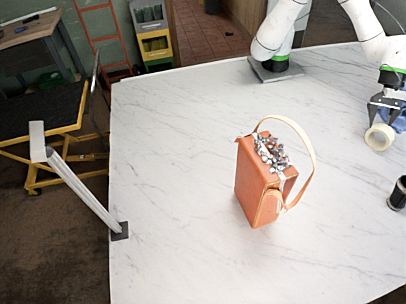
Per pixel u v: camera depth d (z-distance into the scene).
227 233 0.775
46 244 1.526
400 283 0.634
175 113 1.142
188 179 0.910
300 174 0.896
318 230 0.761
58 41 1.976
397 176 0.861
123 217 0.829
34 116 1.373
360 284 0.649
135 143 1.038
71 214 1.659
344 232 0.750
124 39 2.337
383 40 0.842
